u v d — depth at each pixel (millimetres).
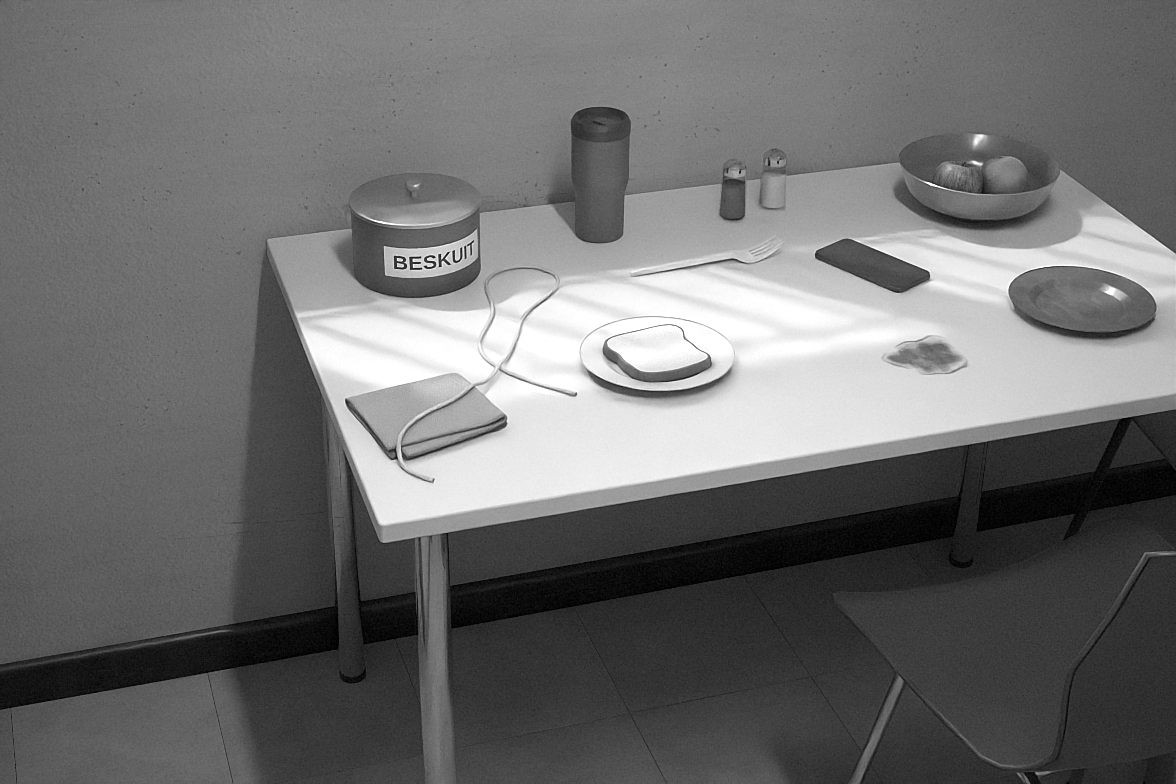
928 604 2302
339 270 2491
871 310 2403
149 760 2719
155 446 2696
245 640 2892
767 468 2083
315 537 2857
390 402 2159
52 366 2586
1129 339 2341
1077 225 2643
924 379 2245
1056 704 2149
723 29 2660
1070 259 2544
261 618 2898
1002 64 2834
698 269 2504
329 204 2600
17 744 2746
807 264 2521
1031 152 2715
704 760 2733
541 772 2707
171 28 2412
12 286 2512
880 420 2159
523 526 2970
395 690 2868
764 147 2774
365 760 2726
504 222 2631
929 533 3231
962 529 3132
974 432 2152
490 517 1997
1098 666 1866
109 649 2830
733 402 2192
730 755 2744
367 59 2516
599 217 2551
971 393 2216
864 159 2839
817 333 2346
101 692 2854
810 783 2691
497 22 2548
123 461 2692
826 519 3160
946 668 2184
